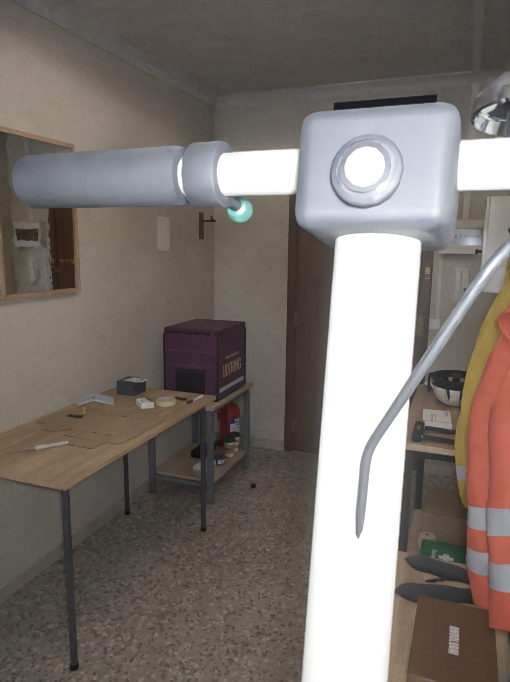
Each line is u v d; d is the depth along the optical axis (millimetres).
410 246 246
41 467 1989
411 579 1847
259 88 3726
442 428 2094
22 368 2439
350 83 3562
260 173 273
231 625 2290
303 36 2783
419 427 2070
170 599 2450
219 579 2599
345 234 250
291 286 3991
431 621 1465
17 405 2427
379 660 247
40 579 2584
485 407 1131
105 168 299
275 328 4098
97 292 2895
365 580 243
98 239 2870
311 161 239
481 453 1136
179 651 2139
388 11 2474
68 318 2698
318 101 3726
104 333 2977
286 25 2645
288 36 2785
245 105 3901
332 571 247
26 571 2545
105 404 2767
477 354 1739
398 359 245
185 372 3347
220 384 3336
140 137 3159
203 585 2552
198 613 2359
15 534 2473
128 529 3042
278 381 4157
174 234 3602
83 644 2171
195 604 2418
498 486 1038
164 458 3695
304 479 3712
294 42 2867
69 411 2637
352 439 245
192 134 3729
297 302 4006
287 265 3988
